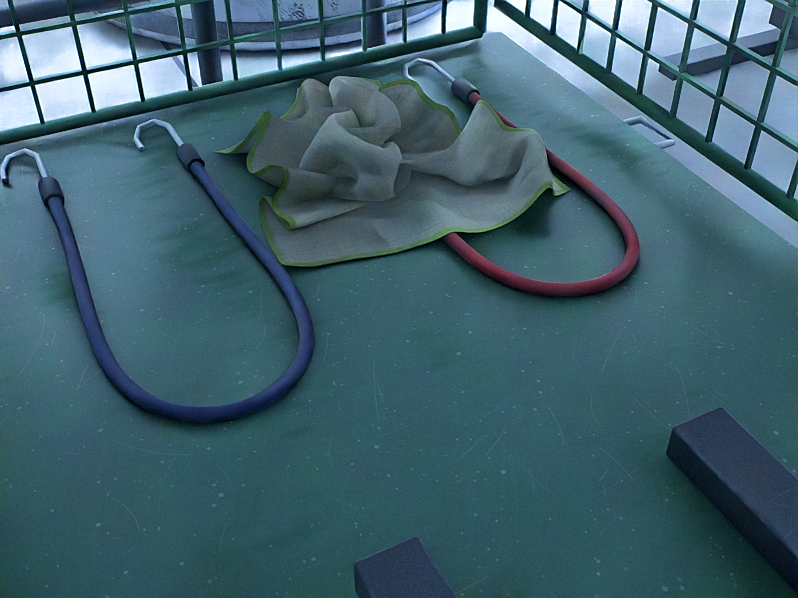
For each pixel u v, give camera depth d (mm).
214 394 479
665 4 602
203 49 681
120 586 395
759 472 416
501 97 715
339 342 508
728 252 570
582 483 436
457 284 546
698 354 502
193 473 440
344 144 583
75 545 410
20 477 438
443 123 652
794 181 548
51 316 524
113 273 553
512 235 582
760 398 478
